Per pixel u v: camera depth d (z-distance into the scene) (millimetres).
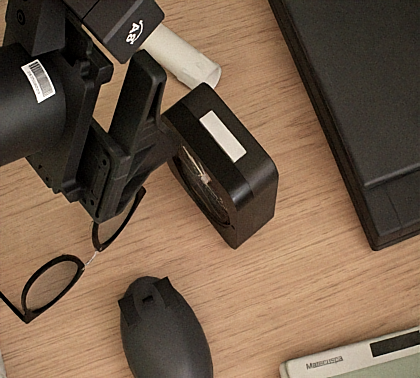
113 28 359
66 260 603
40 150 447
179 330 582
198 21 725
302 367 582
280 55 709
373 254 637
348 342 610
